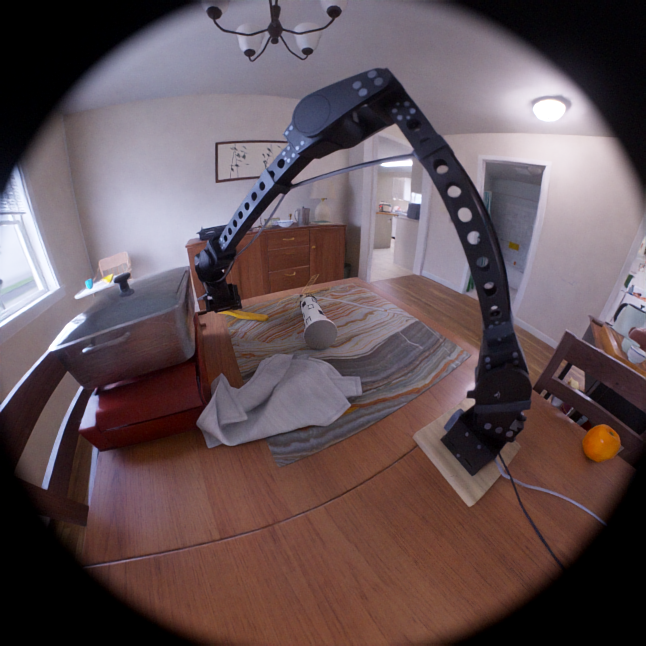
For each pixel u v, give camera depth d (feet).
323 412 1.163
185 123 3.899
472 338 6.087
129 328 0.776
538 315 5.892
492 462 0.755
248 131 5.071
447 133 6.454
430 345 1.769
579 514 0.355
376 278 10.404
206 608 0.269
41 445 1.370
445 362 1.570
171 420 0.882
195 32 1.349
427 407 1.218
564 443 0.722
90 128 2.298
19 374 1.345
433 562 0.443
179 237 5.834
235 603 0.310
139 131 3.250
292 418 1.126
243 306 2.342
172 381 0.960
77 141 2.253
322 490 0.805
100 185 3.384
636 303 3.768
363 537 0.592
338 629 0.260
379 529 0.619
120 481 0.603
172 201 5.108
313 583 0.416
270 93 4.404
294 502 0.744
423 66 2.554
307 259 7.110
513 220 11.114
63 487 0.447
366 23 1.566
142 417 0.786
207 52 1.951
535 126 3.091
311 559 0.508
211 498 0.695
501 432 0.641
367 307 2.353
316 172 7.035
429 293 9.103
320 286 2.857
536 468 0.669
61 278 2.793
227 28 1.466
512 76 1.784
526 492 0.579
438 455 0.868
